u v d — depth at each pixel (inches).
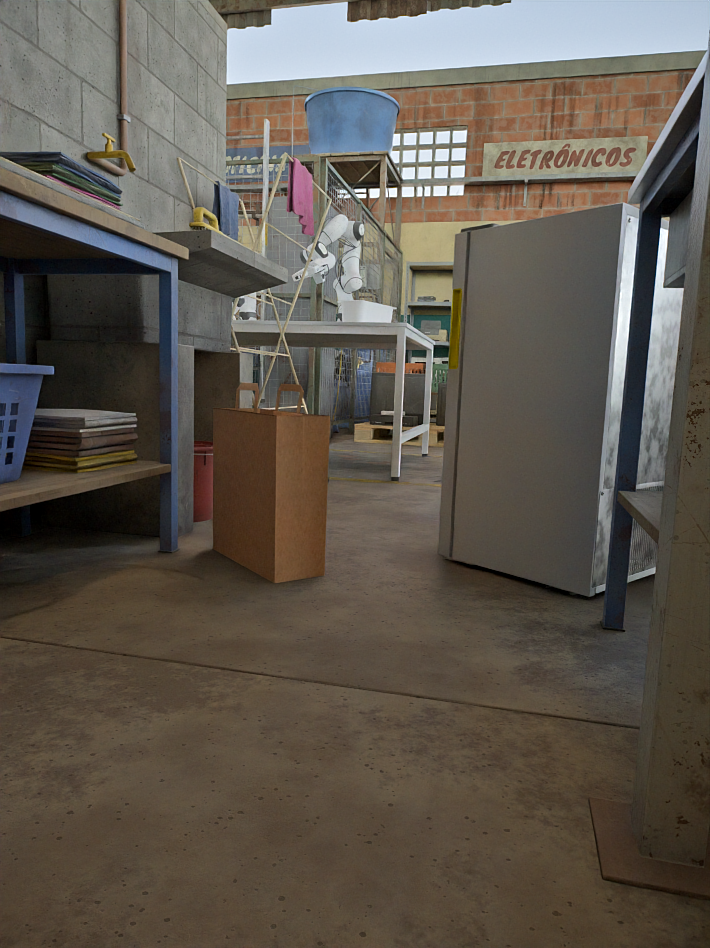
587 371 57.27
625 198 298.77
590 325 56.80
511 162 307.59
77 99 83.60
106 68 88.79
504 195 310.48
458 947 22.07
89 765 31.58
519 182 305.63
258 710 37.45
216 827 27.54
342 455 171.67
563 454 59.49
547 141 302.95
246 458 65.10
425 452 176.91
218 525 71.15
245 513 65.65
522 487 62.97
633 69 290.84
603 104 296.22
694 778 25.52
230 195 116.30
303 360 202.99
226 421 68.71
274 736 34.76
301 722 36.30
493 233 63.67
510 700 39.77
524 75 301.26
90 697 38.24
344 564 68.42
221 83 121.33
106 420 63.51
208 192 119.25
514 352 62.71
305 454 61.40
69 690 38.99
